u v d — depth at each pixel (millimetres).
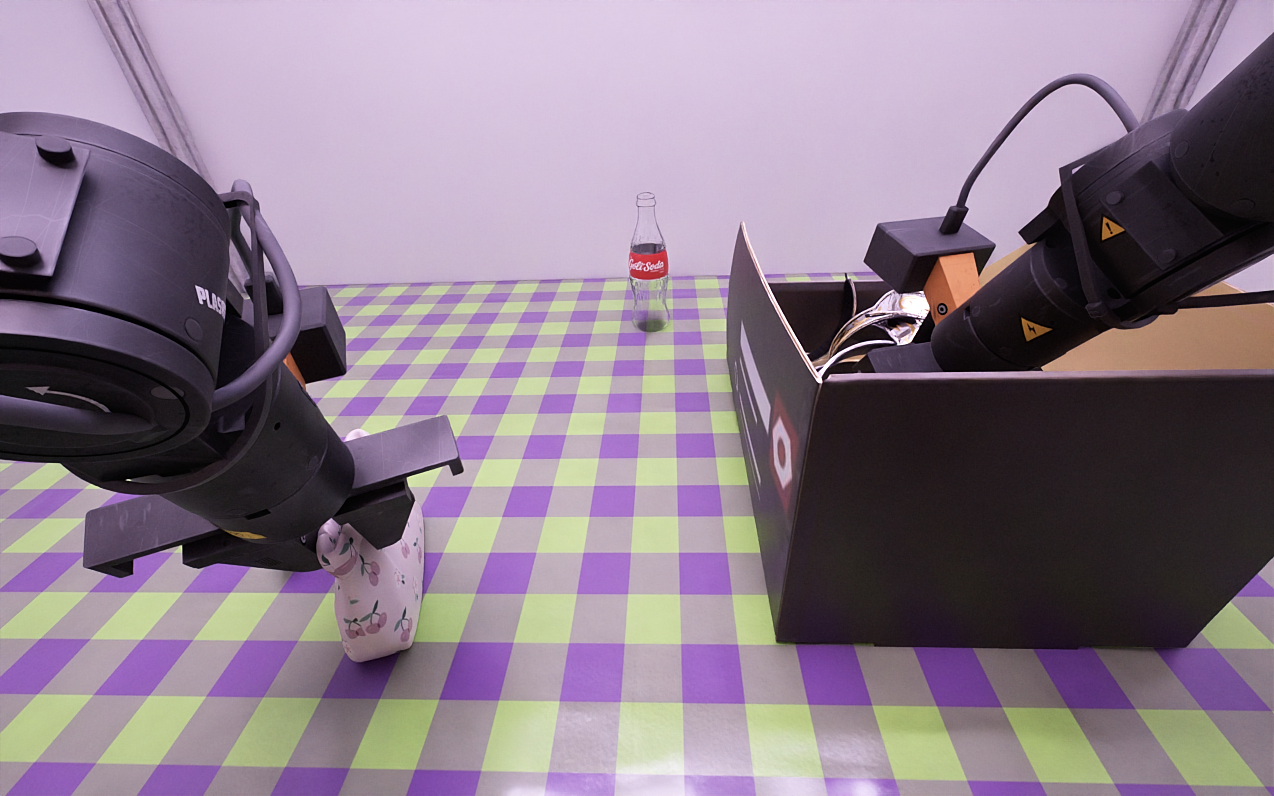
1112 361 386
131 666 344
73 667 345
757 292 345
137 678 337
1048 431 239
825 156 765
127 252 124
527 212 824
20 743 307
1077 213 245
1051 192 783
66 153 118
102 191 126
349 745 300
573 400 582
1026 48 686
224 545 237
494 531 428
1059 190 250
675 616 359
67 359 111
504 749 295
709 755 289
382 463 255
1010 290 288
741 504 443
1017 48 686
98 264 118
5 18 583
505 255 864
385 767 290
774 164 774
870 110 731
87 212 121
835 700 310
